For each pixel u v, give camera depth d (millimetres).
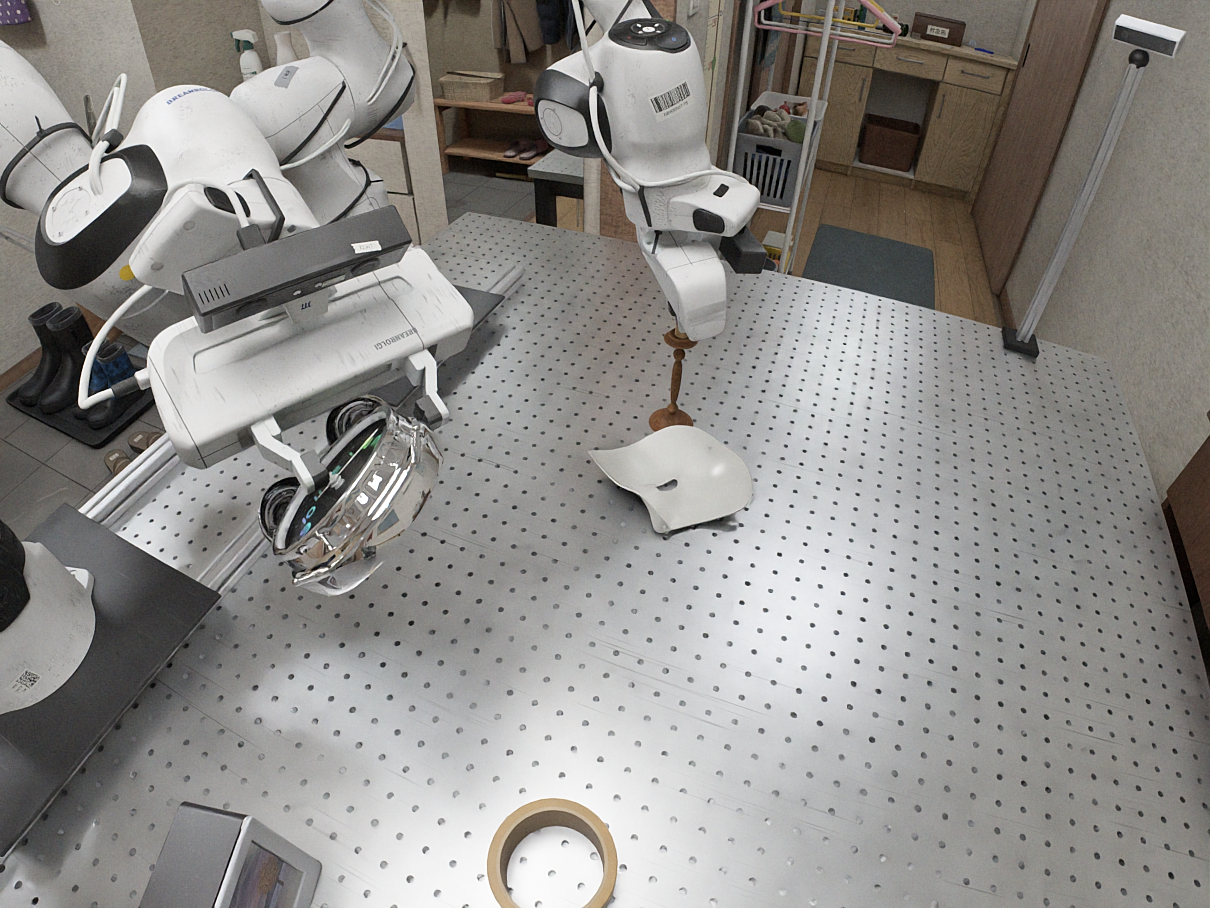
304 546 312
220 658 574
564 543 698
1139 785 483
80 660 517
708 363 942
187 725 521
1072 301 1842
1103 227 1685
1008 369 960
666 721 550
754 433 831
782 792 502
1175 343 1199
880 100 3616
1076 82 1997
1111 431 855
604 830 437
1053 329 1964
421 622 617
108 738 502
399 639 602
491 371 917
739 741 536
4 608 442
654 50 477
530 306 1048
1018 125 2676
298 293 331
